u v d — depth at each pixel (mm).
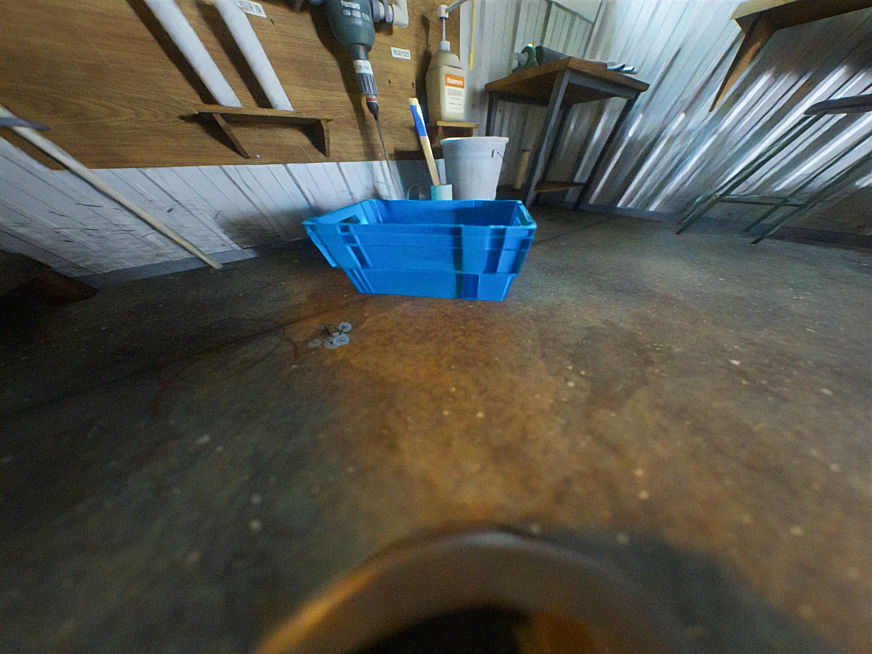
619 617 129
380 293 687
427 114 951
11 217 597
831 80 791
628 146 1302
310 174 897
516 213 601
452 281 585
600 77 857
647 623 127
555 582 140
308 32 631
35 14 437
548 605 133
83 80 507
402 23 672
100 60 502
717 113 1011
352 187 1009
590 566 146
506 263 498
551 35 1027
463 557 149
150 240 767
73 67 491
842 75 778
